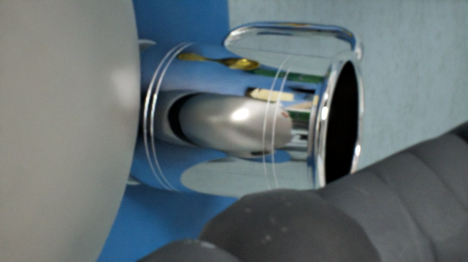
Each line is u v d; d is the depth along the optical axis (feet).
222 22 1.371
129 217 1.076
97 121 0.547
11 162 0.447
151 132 0.845
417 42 1.564
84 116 0.526
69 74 0.500
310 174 0.743
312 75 0.763
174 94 0.830
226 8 1.386
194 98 0.813
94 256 0.590
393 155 0.165
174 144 0.831
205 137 0.802
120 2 0.576
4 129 0.436
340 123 0.967
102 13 0.540
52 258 0.508
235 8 1.842
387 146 1.721
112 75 0.565
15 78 0.442
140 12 1.040
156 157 0.860
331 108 0.970
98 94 0.544
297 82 0.761
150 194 1.140
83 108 0.524
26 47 0.449
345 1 1.634
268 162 0.766
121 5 0.578
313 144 0.712
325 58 0.812
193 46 0.910
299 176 0.756
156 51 0.907
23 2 0.441
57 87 0.487
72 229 0.530
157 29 1.100
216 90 0.803
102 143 0.559
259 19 1.808
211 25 1.317
